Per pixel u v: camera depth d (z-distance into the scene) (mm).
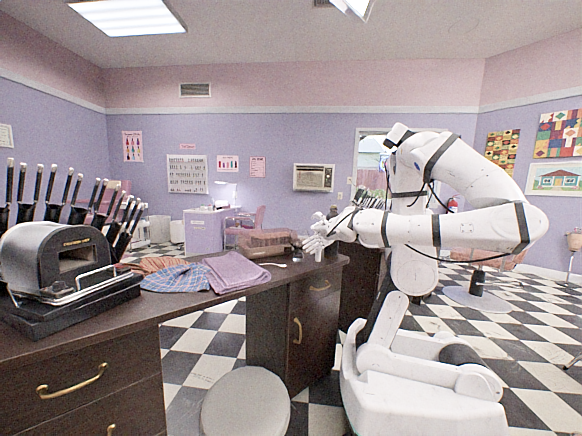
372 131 3668
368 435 728
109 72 4008
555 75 2799
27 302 506
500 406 726
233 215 3797
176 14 2643
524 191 3109
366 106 3595
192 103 3927
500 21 2599
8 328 498
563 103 2767
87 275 611
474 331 1724
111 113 4097
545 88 2877
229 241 4194
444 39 2965
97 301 565
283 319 983
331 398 1130
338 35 2983
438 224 500
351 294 1588
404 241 558
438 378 808
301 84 3679
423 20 2652
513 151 3145
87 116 3806
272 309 1050
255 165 3959
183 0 2483
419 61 3433
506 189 452
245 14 2669
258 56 3531
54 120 3310
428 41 3021
